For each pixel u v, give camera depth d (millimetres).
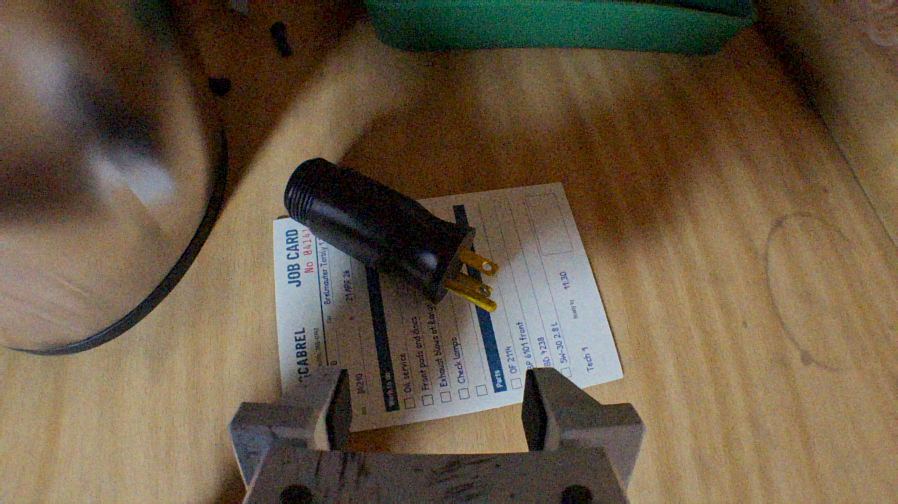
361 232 195
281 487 83
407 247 192
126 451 174
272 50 287
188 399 189
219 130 232
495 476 88
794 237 247
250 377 196
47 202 116
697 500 180
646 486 183
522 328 212
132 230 163
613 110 279
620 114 278
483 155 256
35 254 124
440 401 196
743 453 189
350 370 199
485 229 233
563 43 292
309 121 260
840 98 279
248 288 214
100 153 128
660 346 213
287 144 252
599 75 292
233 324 206
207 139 206
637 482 184
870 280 237
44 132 103
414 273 195
